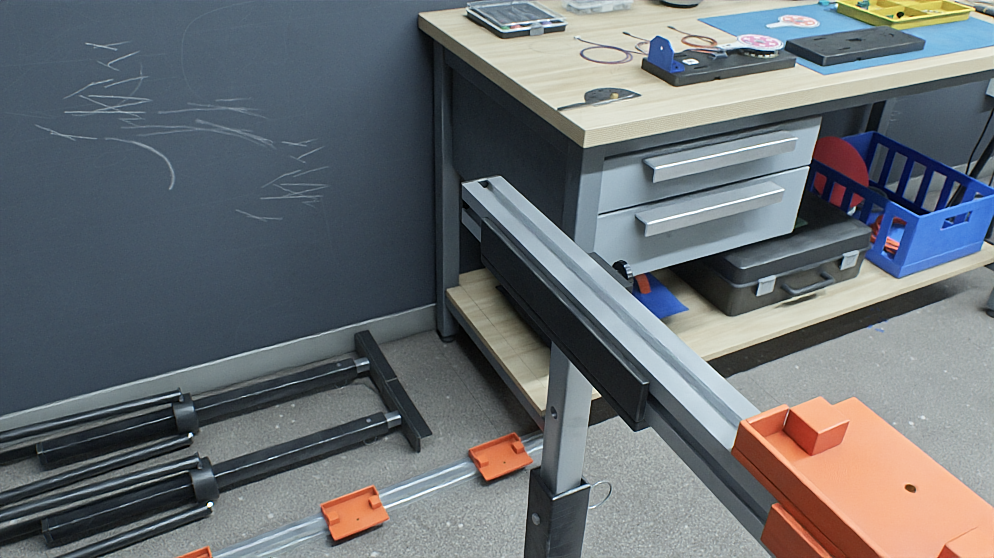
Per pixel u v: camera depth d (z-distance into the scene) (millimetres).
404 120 1660
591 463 1629
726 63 1301
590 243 1268
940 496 330
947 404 1801
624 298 452
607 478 1597
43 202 1419
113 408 1556
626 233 1294
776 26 1528
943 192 2084
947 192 2074
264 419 1707
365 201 1716
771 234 1465
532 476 567
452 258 1808
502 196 555
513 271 505
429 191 1776
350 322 1862
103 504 1426
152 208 1515
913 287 1914
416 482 1543
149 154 1461
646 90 1240
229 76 1455
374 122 1632
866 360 1924
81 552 1383
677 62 1291
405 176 1729
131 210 1498
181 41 1387
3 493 1483
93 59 1339
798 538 321
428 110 1673
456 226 1767
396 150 1687
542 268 480
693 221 1300
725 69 1281
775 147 1299
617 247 1301
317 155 1612
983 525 318
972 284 2210
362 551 1440
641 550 1457
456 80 1557
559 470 542
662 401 396
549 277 474
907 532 314
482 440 1674
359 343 1827
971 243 1997
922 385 1853
